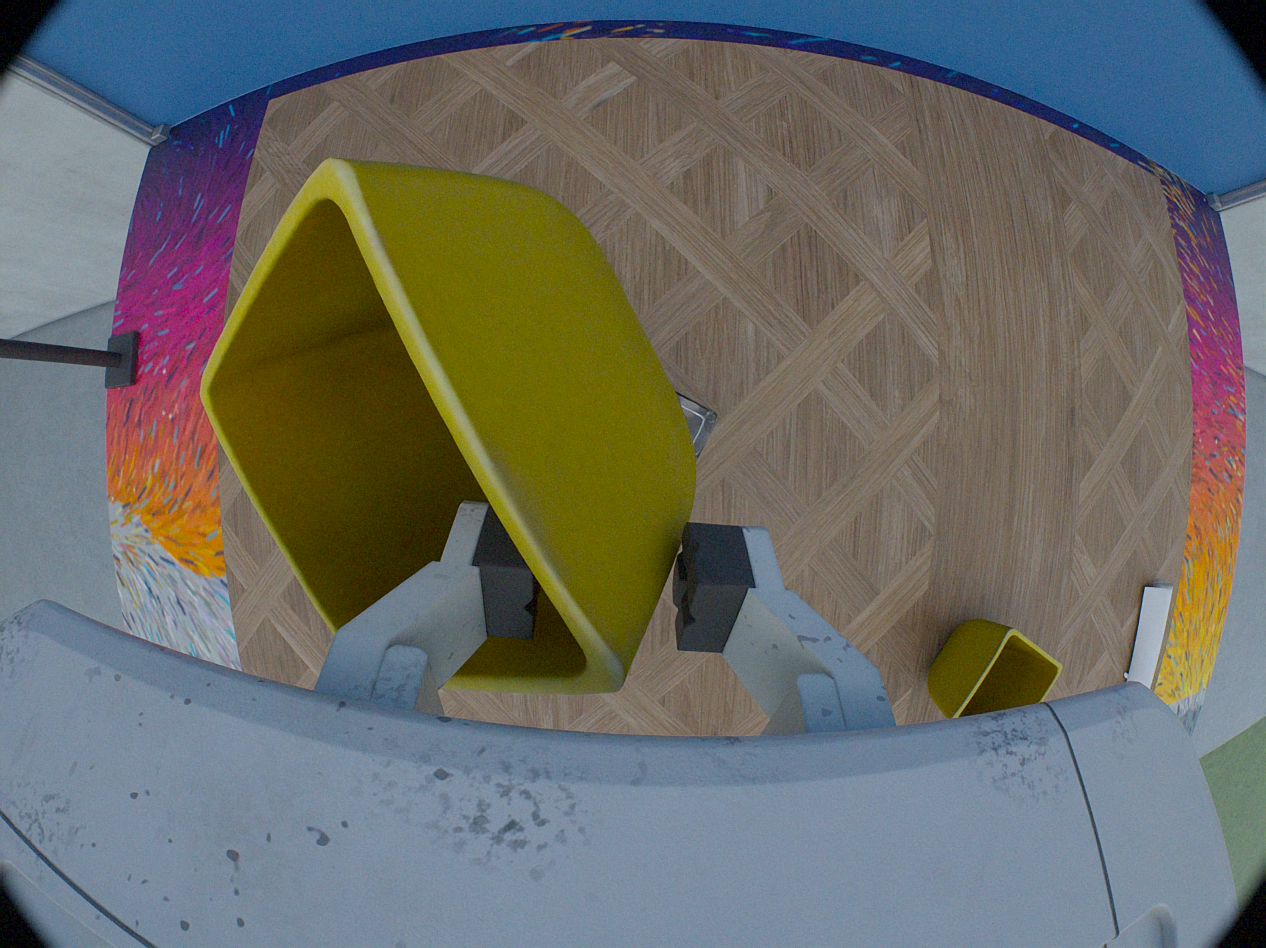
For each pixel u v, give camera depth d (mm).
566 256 97
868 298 397
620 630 77
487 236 77
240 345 89
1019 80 349
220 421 104
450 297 67
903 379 401
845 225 392
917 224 390
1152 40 191
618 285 127
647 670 423
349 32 342
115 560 431
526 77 385
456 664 83
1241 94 164
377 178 59
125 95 289
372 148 392
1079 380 396
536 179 394
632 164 391
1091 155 373
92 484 1360
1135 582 410
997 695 380
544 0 345
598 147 391
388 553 135
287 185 395
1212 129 244
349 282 95
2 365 1332
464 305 69
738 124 386
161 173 394
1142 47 208
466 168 393
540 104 387
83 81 226
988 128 377
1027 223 385
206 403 101
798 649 75
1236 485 398
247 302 75
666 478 104
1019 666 374
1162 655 417
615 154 391
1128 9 175
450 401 63
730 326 401
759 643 83
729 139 388
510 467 68
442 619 75
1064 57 282
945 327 397
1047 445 402
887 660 420
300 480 119
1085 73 289
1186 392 391
